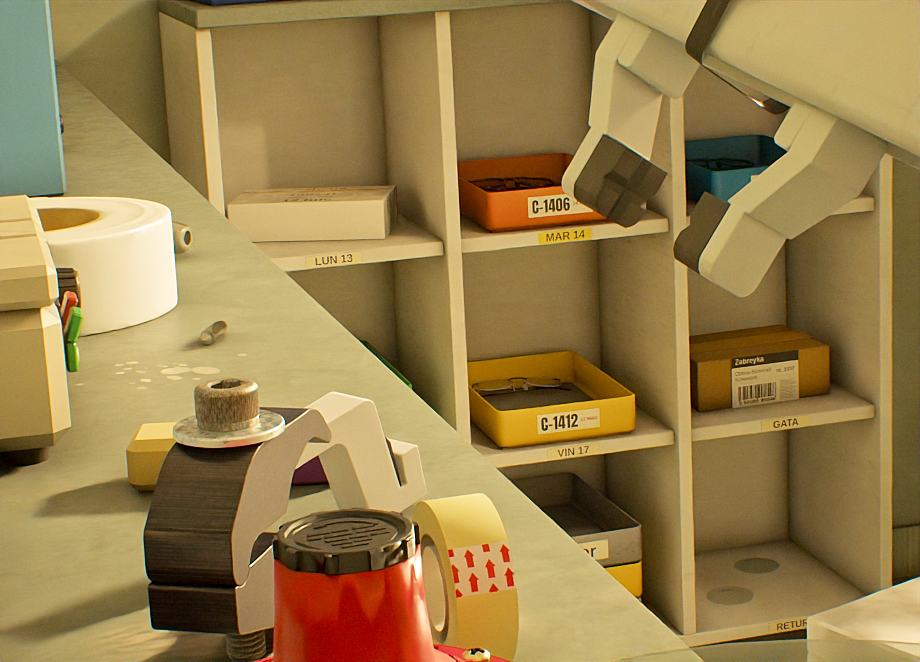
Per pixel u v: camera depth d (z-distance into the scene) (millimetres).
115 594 733
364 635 510
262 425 645
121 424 950
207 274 1274
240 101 2756
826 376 2861
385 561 510
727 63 494
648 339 2785
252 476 631
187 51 2500
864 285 2797
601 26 2824
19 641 693
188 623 627
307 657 513
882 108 452
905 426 3185
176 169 2710
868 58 459
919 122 444
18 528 810
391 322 2883
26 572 760
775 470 3106
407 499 799
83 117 2059
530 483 2987
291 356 1060
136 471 843
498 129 2867
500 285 2917
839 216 2847
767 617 2831
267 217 2622
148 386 1015
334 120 2798
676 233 2653
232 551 617
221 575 619
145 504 832
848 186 481
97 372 1047
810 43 471
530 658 658
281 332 1113
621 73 524
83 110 2115
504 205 2603
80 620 709
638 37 519
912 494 3214
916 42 451
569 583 722
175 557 622
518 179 2859
